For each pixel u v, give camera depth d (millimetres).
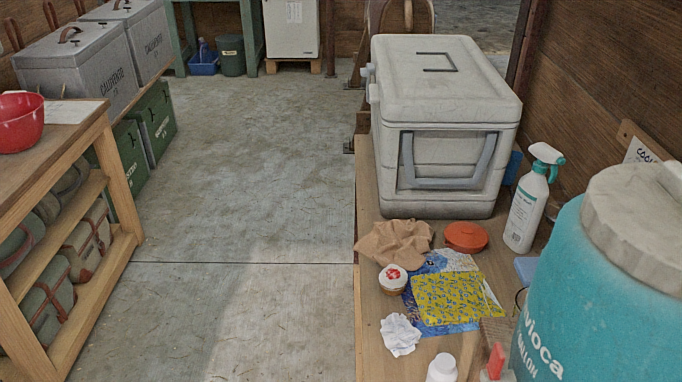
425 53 1385
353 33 4732
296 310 2065
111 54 2314
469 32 5681
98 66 2186
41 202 1777
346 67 4632
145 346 1902
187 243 2437
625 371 415
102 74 2225
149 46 2778
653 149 903
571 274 443
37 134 1634
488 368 571
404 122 1116
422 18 2672
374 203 1373
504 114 1099
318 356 1867
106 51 2262
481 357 732
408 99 1111
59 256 1841
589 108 1201
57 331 1830
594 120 1177
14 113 1721
